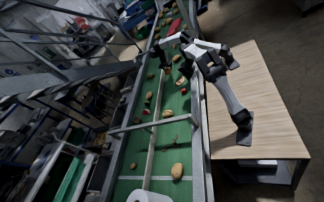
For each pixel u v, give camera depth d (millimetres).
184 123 987
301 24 1949
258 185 1235
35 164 2022
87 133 2980
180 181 779
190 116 779
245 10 2786
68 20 7616
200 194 652
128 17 5320
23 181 1632
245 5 2881
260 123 747
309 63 1603
